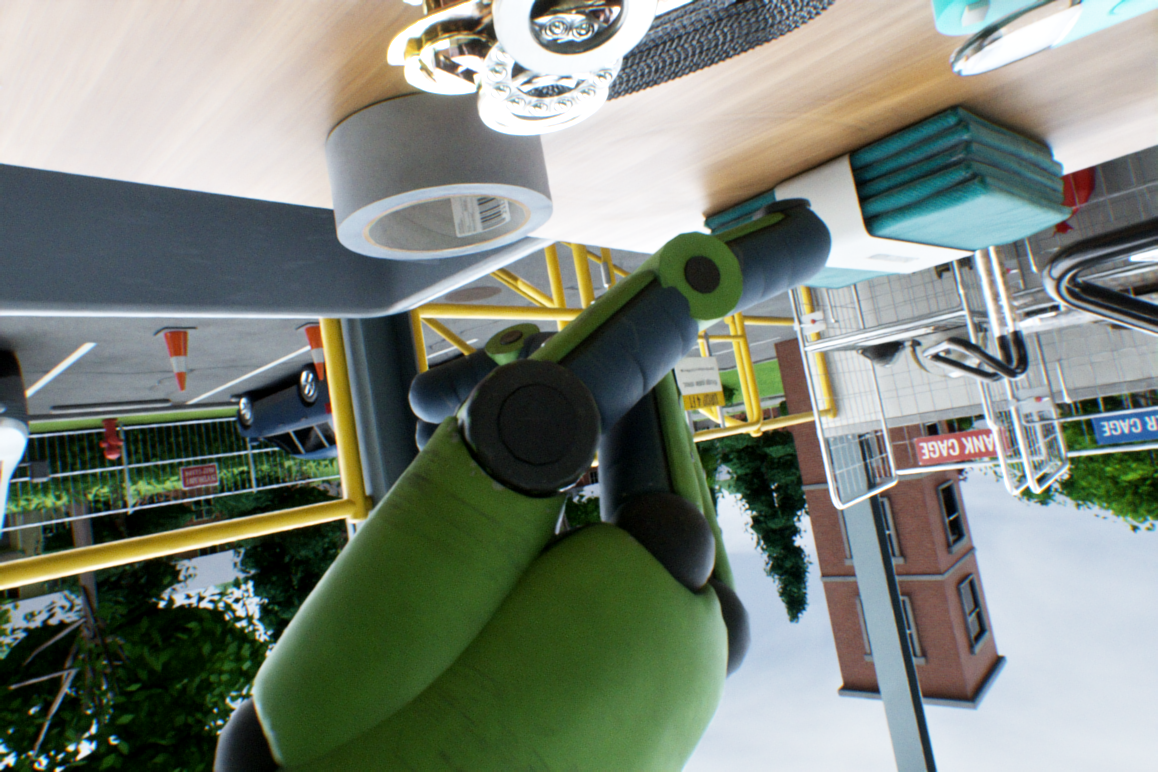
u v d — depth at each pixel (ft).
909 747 12.071
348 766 0.275
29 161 1.059
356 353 5.794
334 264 4.345
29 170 3.297
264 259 4.037
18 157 1.043
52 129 0.987
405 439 6.101
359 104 1.064
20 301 3.211
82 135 1.014
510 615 0.310
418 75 0.765
